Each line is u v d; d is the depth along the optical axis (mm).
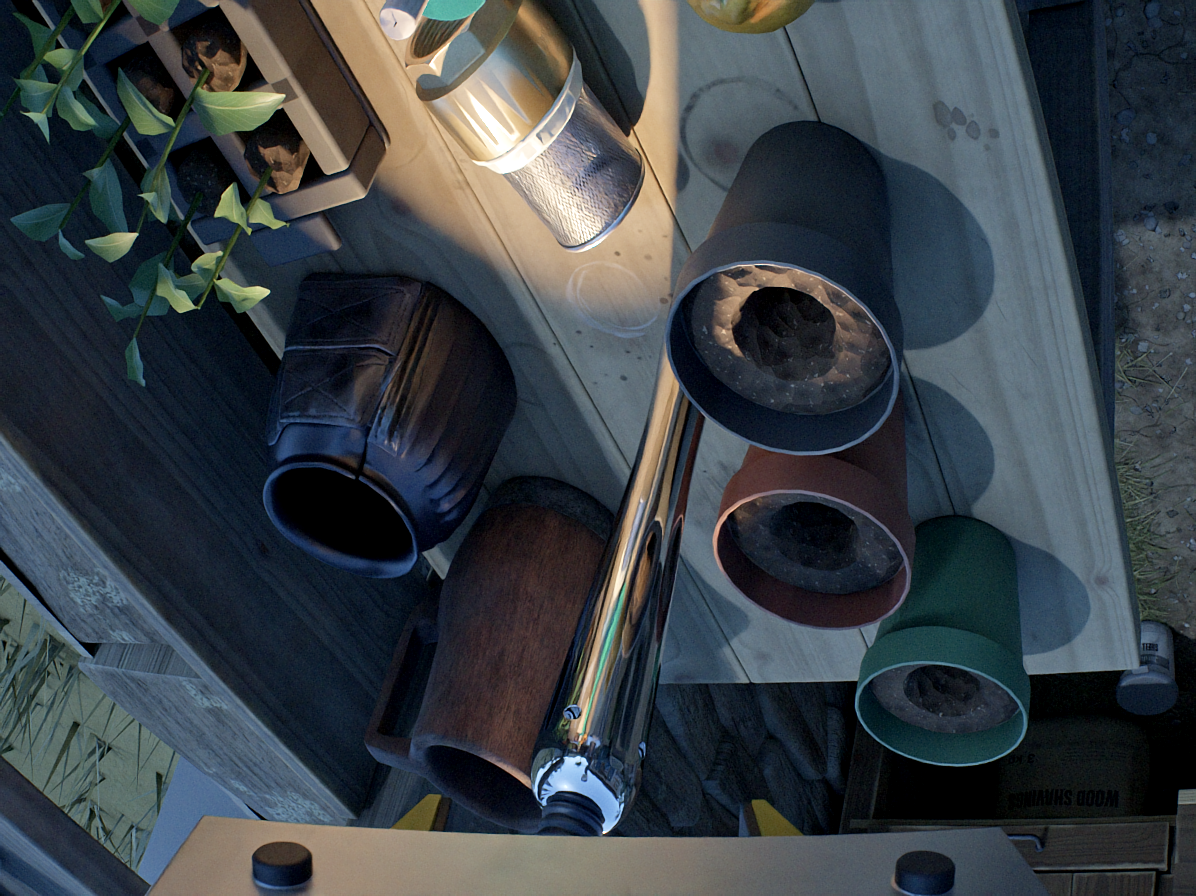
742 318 585
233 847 119
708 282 564
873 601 693
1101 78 1086
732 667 970
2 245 719
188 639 840
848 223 549
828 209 549
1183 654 2251
